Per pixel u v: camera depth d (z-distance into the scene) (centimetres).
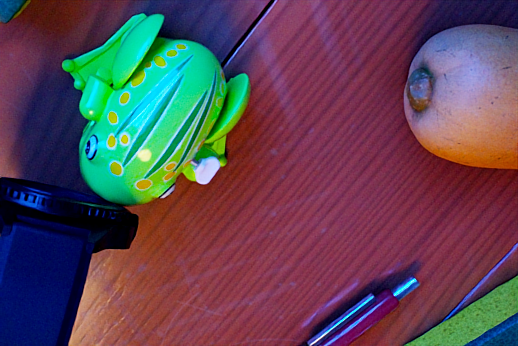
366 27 20.7
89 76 17.6
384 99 21.9
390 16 20.7
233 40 19.8
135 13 18.8
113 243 17.2
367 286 25.2
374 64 21.3
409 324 26.6
